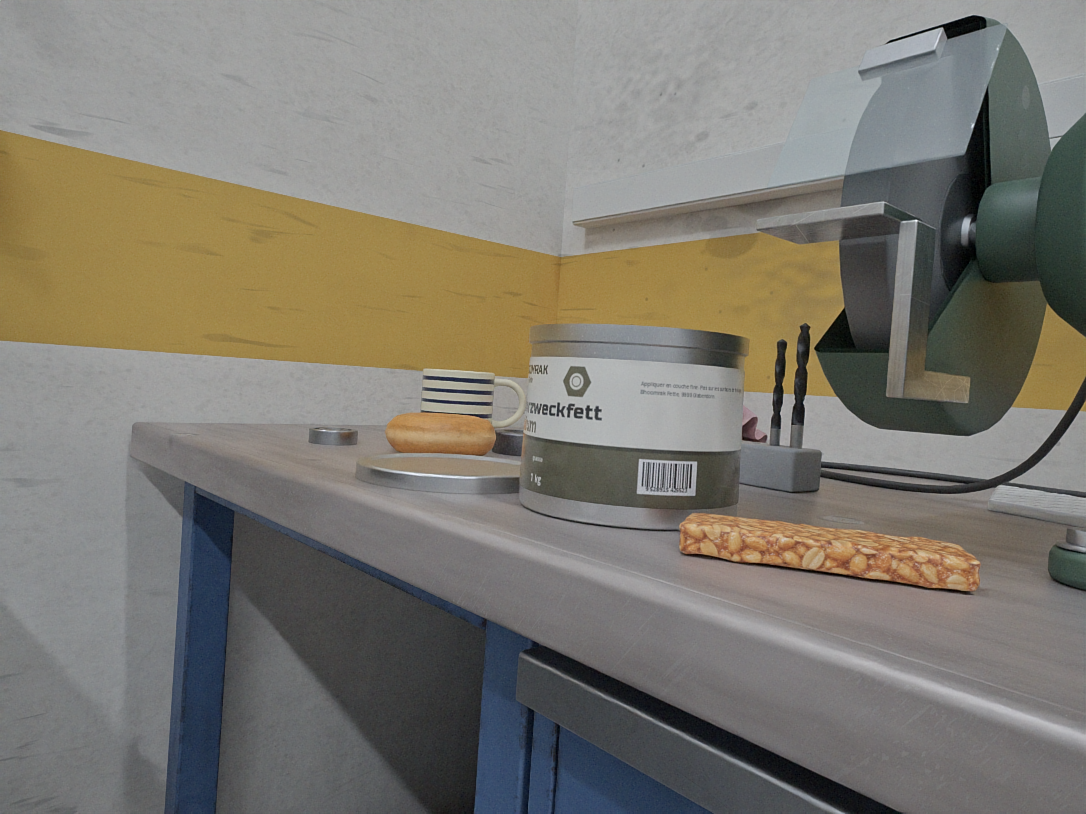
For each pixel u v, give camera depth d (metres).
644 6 1.145
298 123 0.954
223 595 0.850
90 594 0.833
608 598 0.290
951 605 0.281
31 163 0.774
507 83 1.169
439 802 1.170
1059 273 0.365
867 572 0.308
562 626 0.309
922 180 0.399
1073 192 0.348
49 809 0.822
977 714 0.194
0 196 0.759
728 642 0.249
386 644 1.088
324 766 1.035
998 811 0.190
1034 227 0.391
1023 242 0.395
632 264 1.145
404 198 1.061
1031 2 0.759
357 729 1.066
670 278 1.089
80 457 0.818
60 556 0.812
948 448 0.801
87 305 0.813
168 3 0.848
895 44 0.401
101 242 0.818
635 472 0.385
